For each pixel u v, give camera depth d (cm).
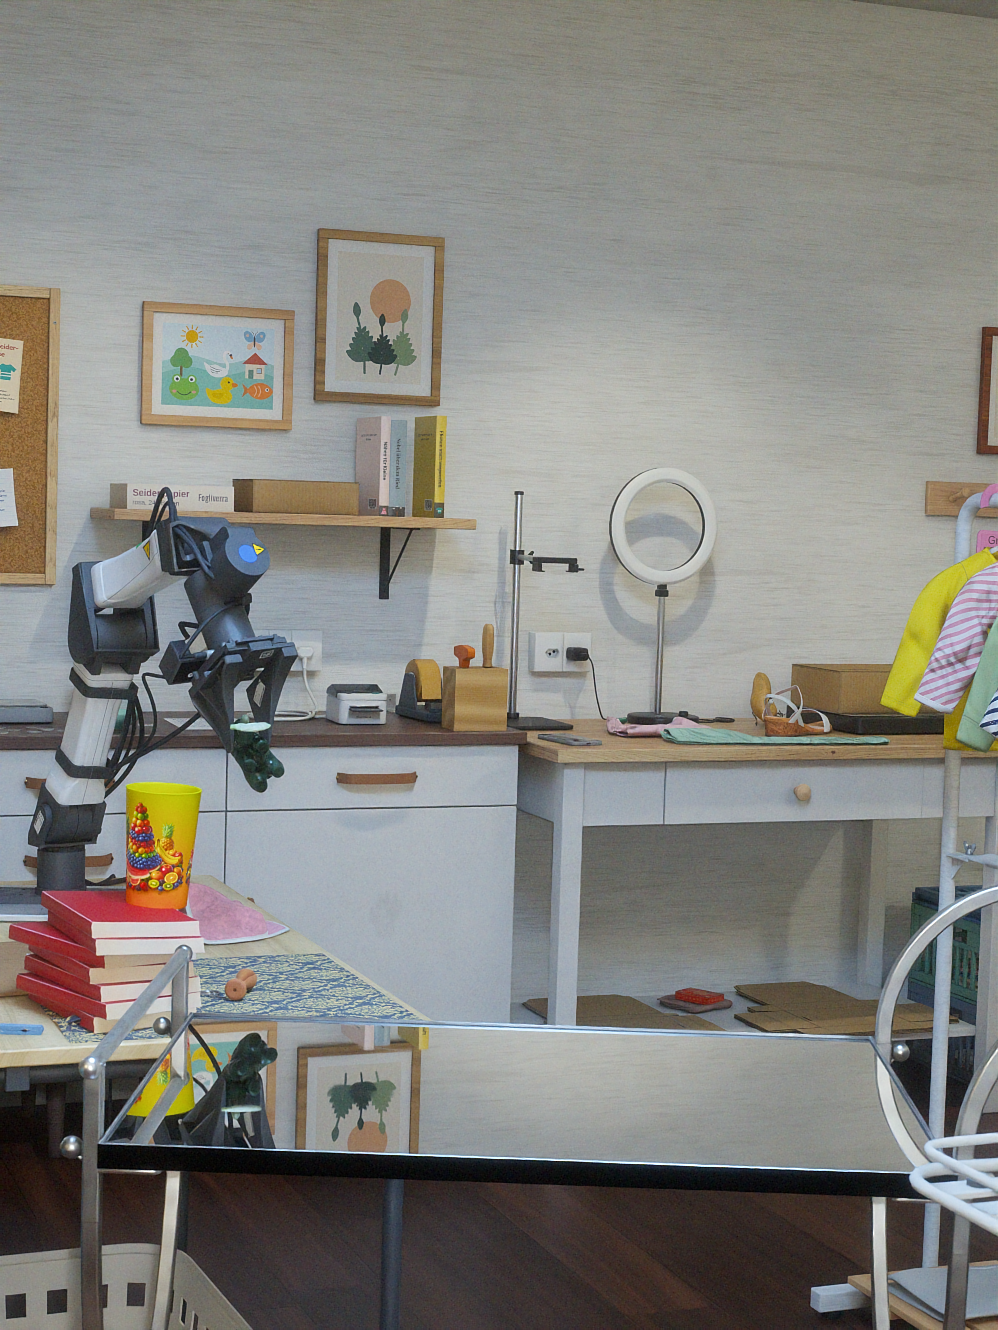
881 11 521.7
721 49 507.7
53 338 456.9
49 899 239.8
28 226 455.1
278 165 472.8
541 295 496.5
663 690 514.9
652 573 497.5
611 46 498.0
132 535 467.7
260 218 472.3
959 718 339.4
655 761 447.3
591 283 500.6
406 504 488.9
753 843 526.5
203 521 266.1
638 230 503.8
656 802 452.1
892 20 522.9
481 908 452.3
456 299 489.4
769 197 514.9
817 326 522.0
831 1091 190.1
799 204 517.9
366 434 474.2
